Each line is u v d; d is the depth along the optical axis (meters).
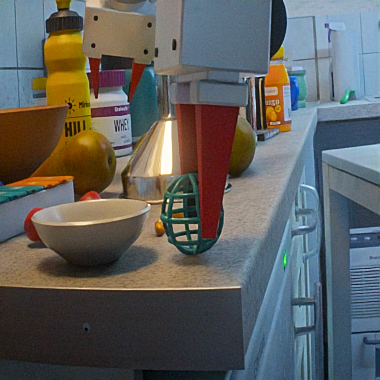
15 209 0.556
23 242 0.529
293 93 2.259
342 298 1.182
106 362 0.386
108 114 1.174
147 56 0.875
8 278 0.419
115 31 0.848
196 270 0.415
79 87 1.039
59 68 1.033
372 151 1.129
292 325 0.900
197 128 0.425
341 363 1.182
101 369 0.388
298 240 1.298
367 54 2.867
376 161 1.000
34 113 0.817
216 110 0.414
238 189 0.721
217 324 0.372
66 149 0.736
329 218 1.181
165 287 0.384
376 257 2.295
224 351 0.371
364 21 2.867
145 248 0.485
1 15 1.318
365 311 2.339
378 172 0.900
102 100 1.172
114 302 0.384
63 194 0.644
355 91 2.635
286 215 0.719
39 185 0.611
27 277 0.421
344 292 1.182
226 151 0.420
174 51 0.418
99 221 0.421
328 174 1.179
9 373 0.402
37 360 0.395
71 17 1.039
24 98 1.408
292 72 2.365
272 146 1.145
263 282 0.479
